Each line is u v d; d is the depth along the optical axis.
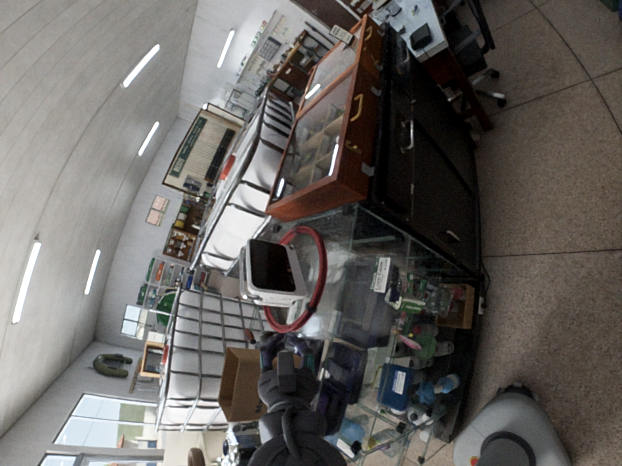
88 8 1.200
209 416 1.439
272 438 0.108
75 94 1.716
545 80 0.824
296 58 4.207
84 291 3.955
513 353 0.729
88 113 2.147
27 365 1.933
